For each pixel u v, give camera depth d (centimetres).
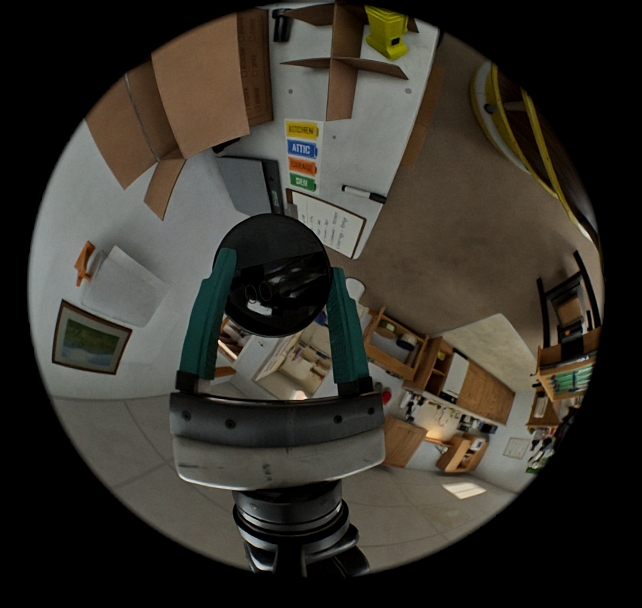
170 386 87.6
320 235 64.0
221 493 31.6
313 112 23.2
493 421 111.6
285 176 46.5
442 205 76.2
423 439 146.6
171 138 22.1
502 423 103.1
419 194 81.7
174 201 46.4
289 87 17.7
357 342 10.4
